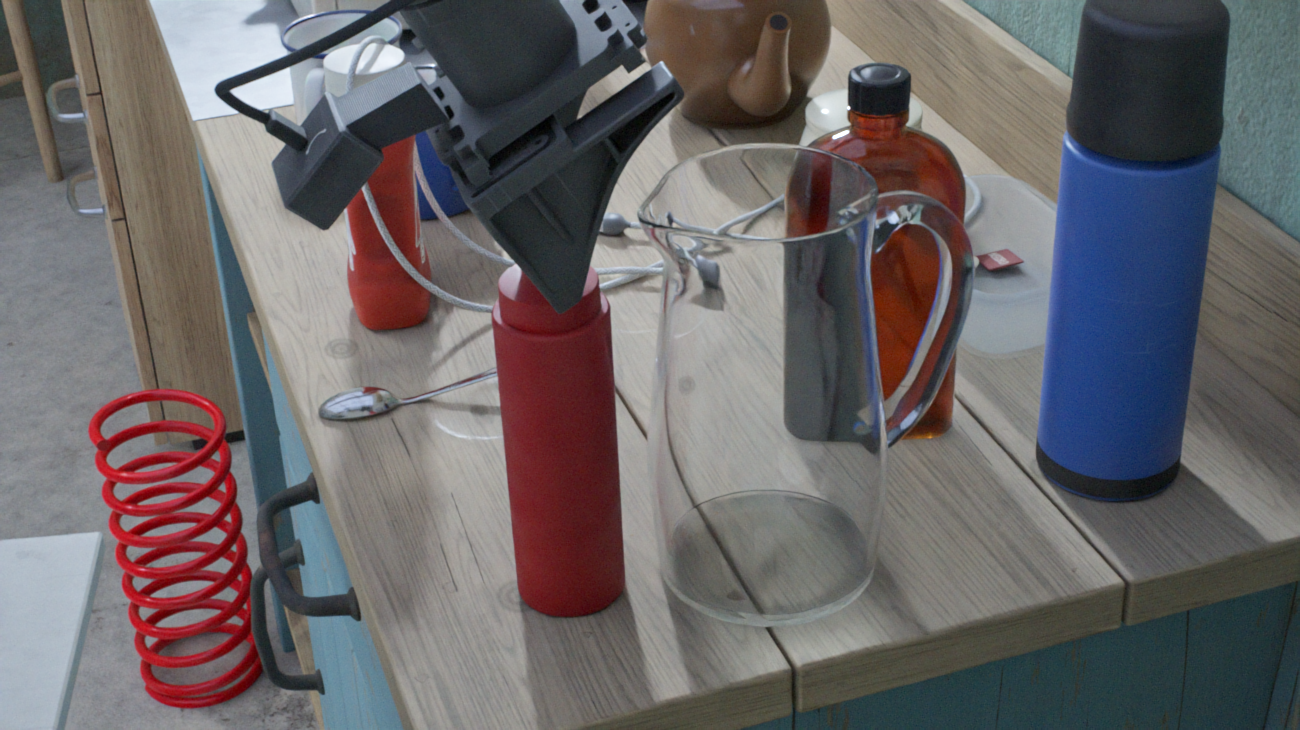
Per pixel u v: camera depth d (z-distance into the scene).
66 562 0.939
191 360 2.554
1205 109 0.907
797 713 0.979
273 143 1.439
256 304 1.262
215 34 1.628
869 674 0.930
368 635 1.115
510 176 0.791
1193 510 1.009
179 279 2.492
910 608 0.947
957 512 1.014
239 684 2.210
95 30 2.299
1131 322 0.958
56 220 3.261
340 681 1.366
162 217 2.443
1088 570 0.968
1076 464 1.012
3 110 3.667
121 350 2.884
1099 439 0.997
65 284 3.066
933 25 1.421
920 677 0.943
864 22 1.539
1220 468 1.041
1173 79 0.893
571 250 0.840
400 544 1.006
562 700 0.898
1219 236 1.118
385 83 0.810
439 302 1.224
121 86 2.343
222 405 2.602
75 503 2.548
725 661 0.918
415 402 1.124
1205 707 1.085
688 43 1.383
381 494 1.045
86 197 3.333
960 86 1.399
